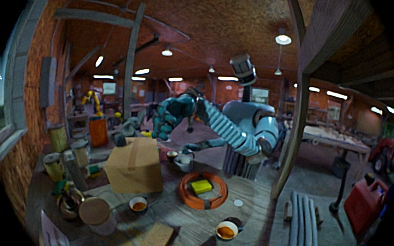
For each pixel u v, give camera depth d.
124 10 0.905
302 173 1.915
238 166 0.803
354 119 2.402
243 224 0.297
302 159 2.538
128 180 0.376
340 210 0.165
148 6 0.981
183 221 0.312
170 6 1.046
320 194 1.149
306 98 0.307
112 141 0.832
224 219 0.327
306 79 0.296
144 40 2.050
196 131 4.718
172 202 0.393
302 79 0.305
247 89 0.762
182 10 1.150
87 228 0.153
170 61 3.914
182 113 0.279
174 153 0.720
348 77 0.167
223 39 1.992
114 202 0.315
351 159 1.804
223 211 0.364
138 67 4.704
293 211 0.283
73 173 0.259
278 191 0.388
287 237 0.195
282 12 0.811
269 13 0.927
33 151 0.203
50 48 0.350
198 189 0.457
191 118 0.341
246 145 0.369
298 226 0.217
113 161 0.372
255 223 0.293
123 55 2.841
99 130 0.704
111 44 1.919
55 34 0.365
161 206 0.364
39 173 0.176
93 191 0.319
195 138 3.950
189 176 0.544
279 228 0.244
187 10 1.153
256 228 0.271
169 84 8.865
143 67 4.772
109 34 1.439
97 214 0.181
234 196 0.444
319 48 0.129
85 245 0.092
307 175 1.802
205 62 3.839
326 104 3.470
